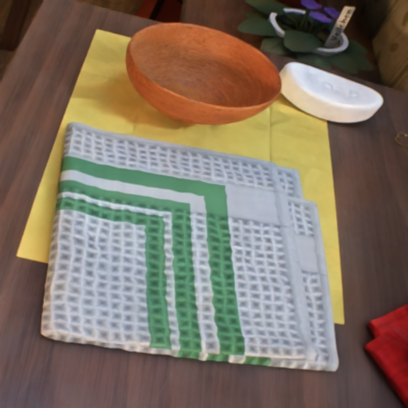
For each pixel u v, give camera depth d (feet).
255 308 1.502
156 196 1.642
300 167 1.924
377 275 1.727
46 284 1.394
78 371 1.301
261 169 1.844
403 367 1.504
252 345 1.424
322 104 2.062
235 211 1.687
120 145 1.742
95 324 1.350
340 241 1.771
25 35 1.970
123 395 1.294
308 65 2.320
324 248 1.734
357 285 1.682
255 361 1.428
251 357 1.427
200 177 1.731
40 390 1.248
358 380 1.483
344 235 1.791
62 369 1.293
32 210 1.536
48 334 1.310
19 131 1.693
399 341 1.550
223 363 1.414
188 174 1.725
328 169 1.957
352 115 2.095
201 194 1.692
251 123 1.993
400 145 2.156
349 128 2.133
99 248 1.482
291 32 2.740
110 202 1.585
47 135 1.713
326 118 2.103
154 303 1.432
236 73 1.989
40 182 1.601
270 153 1.926
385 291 1.697
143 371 1.345
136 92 1.933
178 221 1.608
